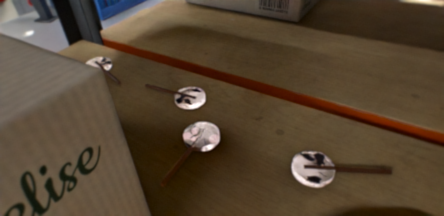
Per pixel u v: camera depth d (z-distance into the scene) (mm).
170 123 436
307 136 404
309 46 614
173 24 733
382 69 533
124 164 207
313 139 399
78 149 167
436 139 408
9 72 164
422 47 593
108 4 1193
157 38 672
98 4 1150
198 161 375
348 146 386
